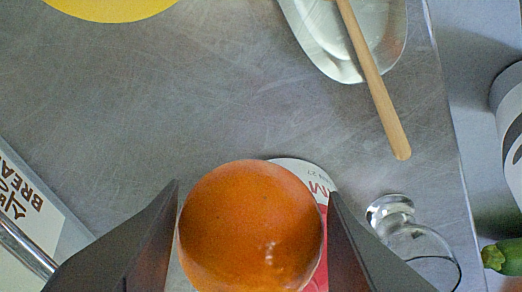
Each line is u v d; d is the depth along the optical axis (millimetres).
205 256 183
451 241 409
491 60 369
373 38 290
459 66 370
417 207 382
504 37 358
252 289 182
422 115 329
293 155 342
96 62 290
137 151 331
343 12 267
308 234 187
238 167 197
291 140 334
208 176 200
